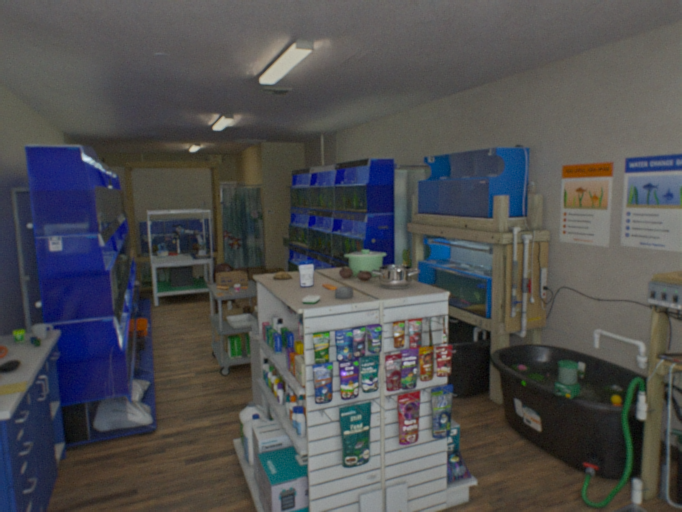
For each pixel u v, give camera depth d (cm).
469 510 268.9
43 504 254.5
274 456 255.8
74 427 341.5
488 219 395.8
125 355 347.6
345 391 231.0
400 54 349.9
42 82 412.0
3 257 386.7
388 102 542.3
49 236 321.2
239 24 280.2
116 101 502.5
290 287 275.3
